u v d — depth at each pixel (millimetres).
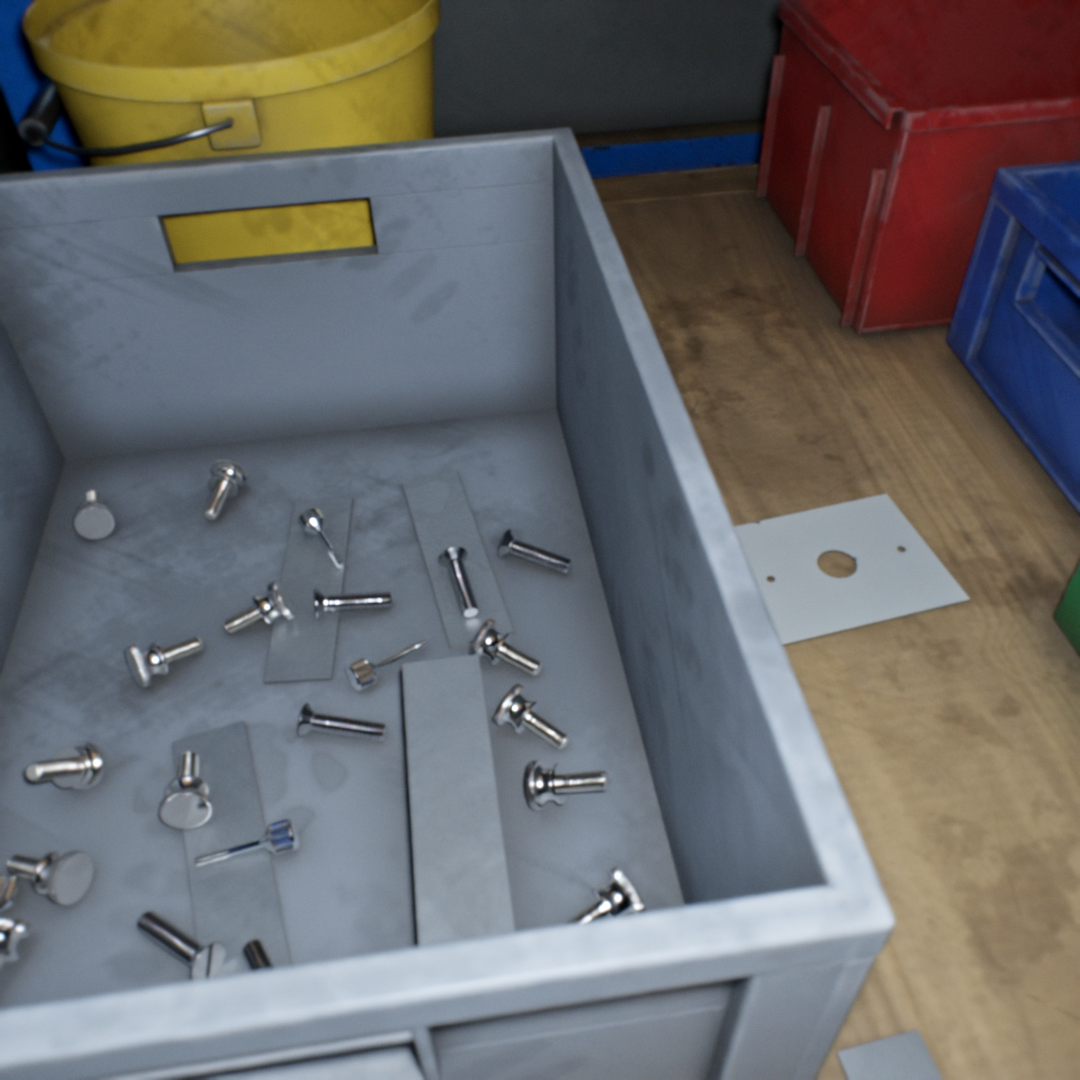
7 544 478
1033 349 553
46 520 527
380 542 511
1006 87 759
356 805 404
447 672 400
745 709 257
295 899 376
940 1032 348
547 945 201
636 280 708
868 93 576
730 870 293
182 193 470
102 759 410
